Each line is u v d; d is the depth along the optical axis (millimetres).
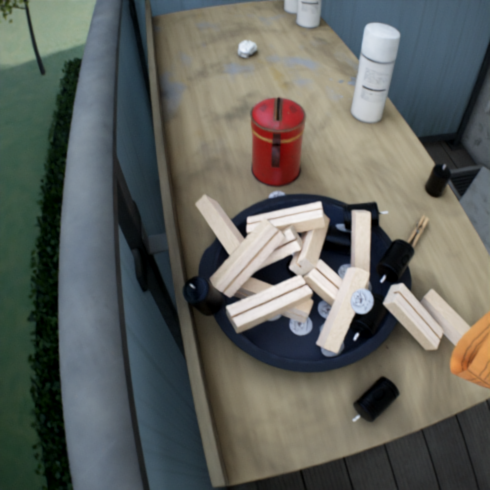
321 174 692
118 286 322
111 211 358
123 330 305
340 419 464
